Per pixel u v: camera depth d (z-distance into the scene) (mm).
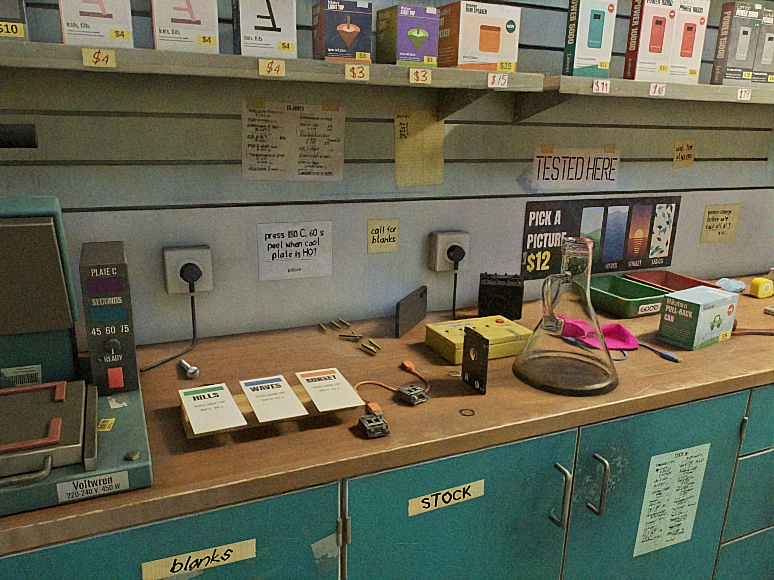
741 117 1708
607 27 1187
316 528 836
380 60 1071
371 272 1374
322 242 1307
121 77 1070
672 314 1273
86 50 823
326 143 1248
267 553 814
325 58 988
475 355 1032
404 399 991
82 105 1057
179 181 1153
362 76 985
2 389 847
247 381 982
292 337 1272
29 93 1021
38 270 755
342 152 1267
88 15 837
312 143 1237
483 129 1387
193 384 1039
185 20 880
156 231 1166
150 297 1193
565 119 1471
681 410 1089
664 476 1119
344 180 1285
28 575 692
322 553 851
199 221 1193
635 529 1126
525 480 976
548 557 1048
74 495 712
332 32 981
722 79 1333
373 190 1318
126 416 850
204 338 1255
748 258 1888
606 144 1541
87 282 861
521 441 950
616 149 1557
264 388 958
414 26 1020
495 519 971
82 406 818
